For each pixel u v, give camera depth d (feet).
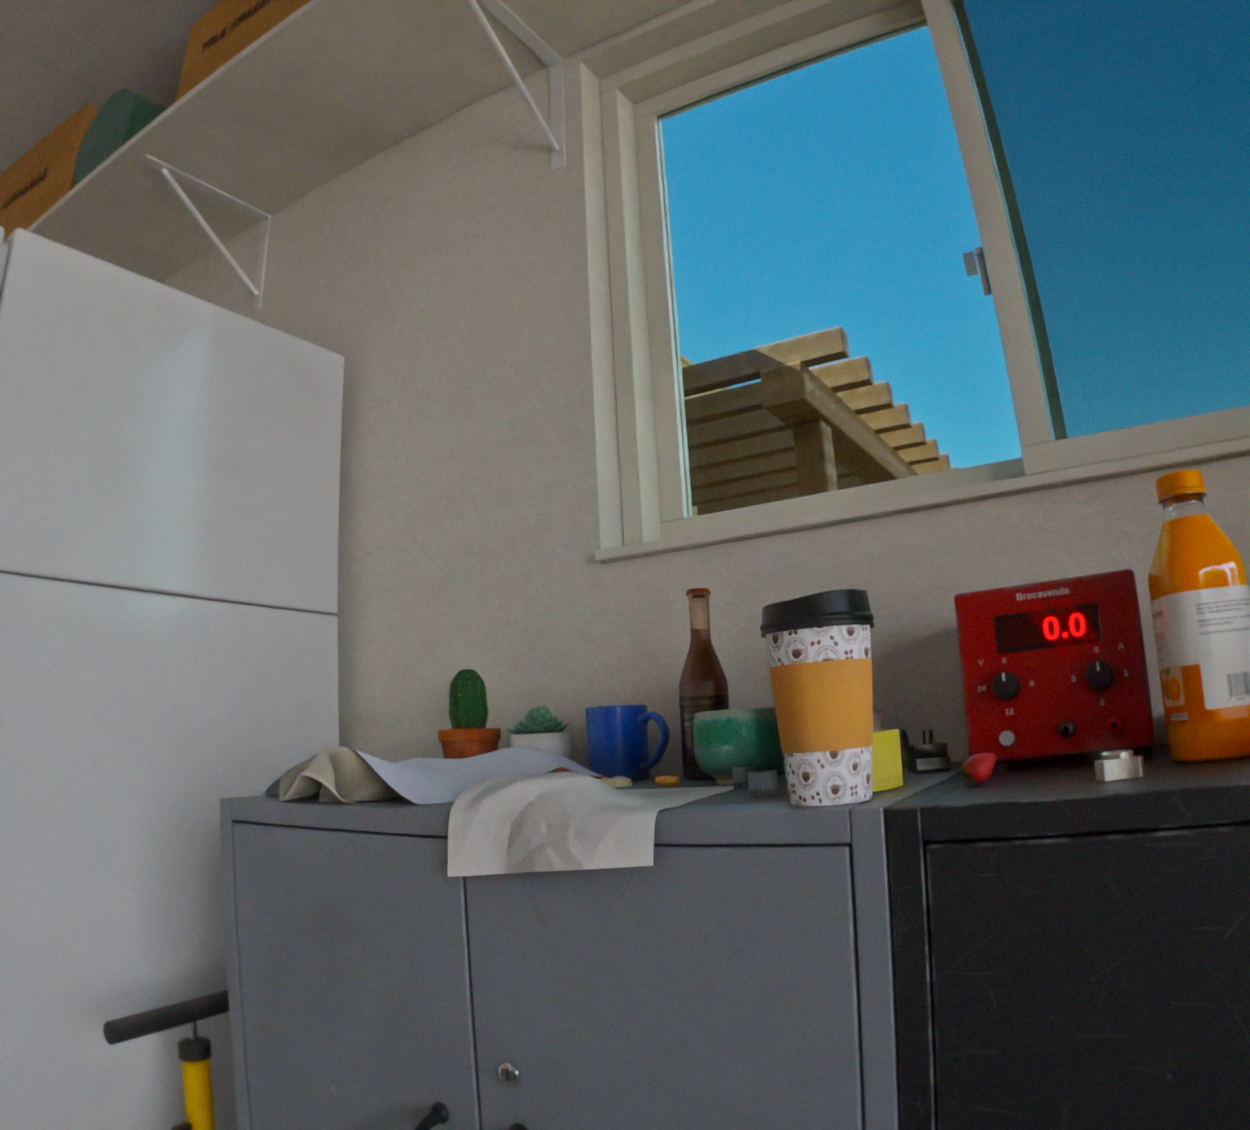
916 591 3.411
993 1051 1.690
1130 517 3.029
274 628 4.499
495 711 4.364
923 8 3.985
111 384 3.834
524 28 4.555
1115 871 1.637
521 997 2.309
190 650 4.033
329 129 5.272
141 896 3.564
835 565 3.598
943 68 3.886
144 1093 3.342
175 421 4.131
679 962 2.094
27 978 3.040
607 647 4.091
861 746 2.087
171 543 4.027
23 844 3.153
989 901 1.757
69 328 3.663
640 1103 2.080
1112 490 3.076
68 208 5.670
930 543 3.410
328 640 4.810
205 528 4.212
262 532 4.523
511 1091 2.278
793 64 4.553
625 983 2.158
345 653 4.979
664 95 4.928
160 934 3.602
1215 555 2.075
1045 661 2.504
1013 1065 1.663
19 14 5.506
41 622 3.394
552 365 4.511
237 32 4.834
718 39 4.559
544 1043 2.250
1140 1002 1.562
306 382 4.930
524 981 2.312
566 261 4.577
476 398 4.746
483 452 4.658
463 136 5.177
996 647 2.588
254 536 4.474
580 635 4.176
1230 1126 1.424
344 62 4.687
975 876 1.781
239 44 4.785
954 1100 1.709
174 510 4.066
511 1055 2.297
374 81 4.881
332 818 2.776
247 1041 2.869
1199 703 2.019
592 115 4.807
